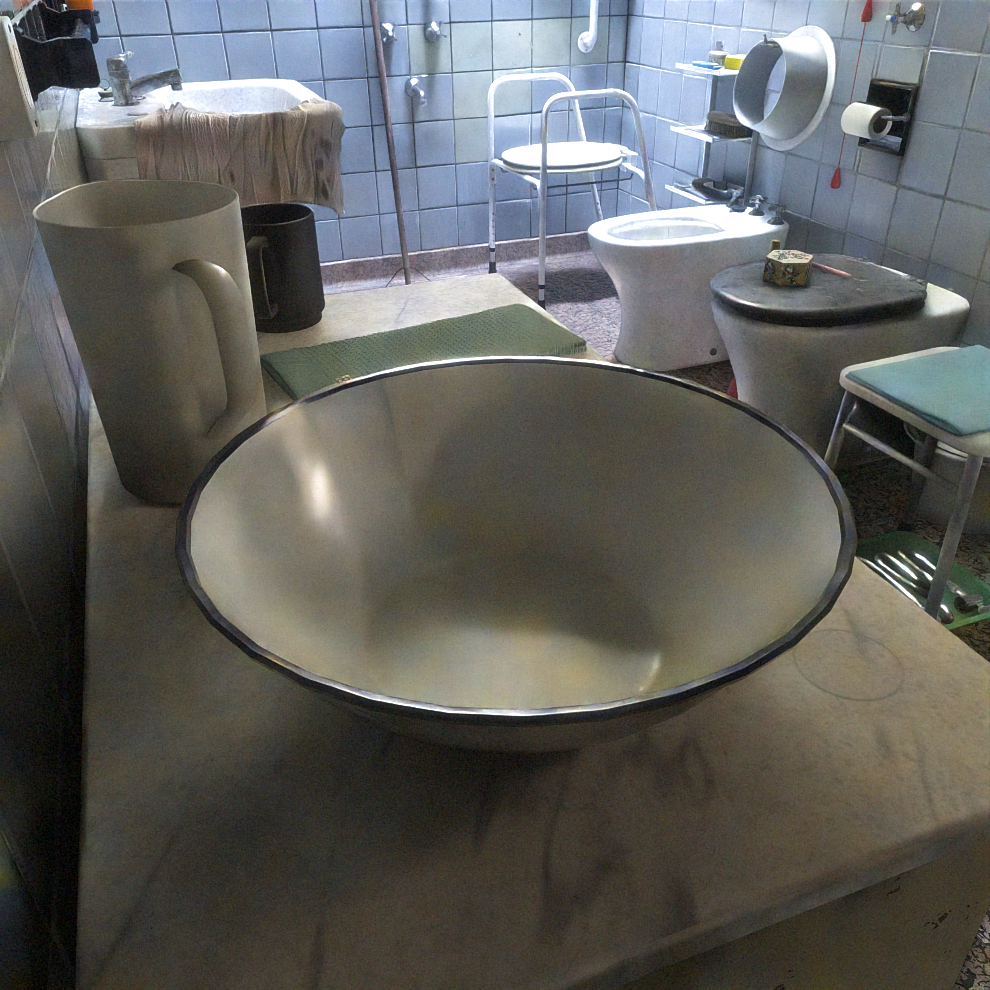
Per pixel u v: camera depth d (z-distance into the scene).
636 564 0.527
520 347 0.817
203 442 0.593
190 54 2.833
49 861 0.424
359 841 0.380
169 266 0.527
